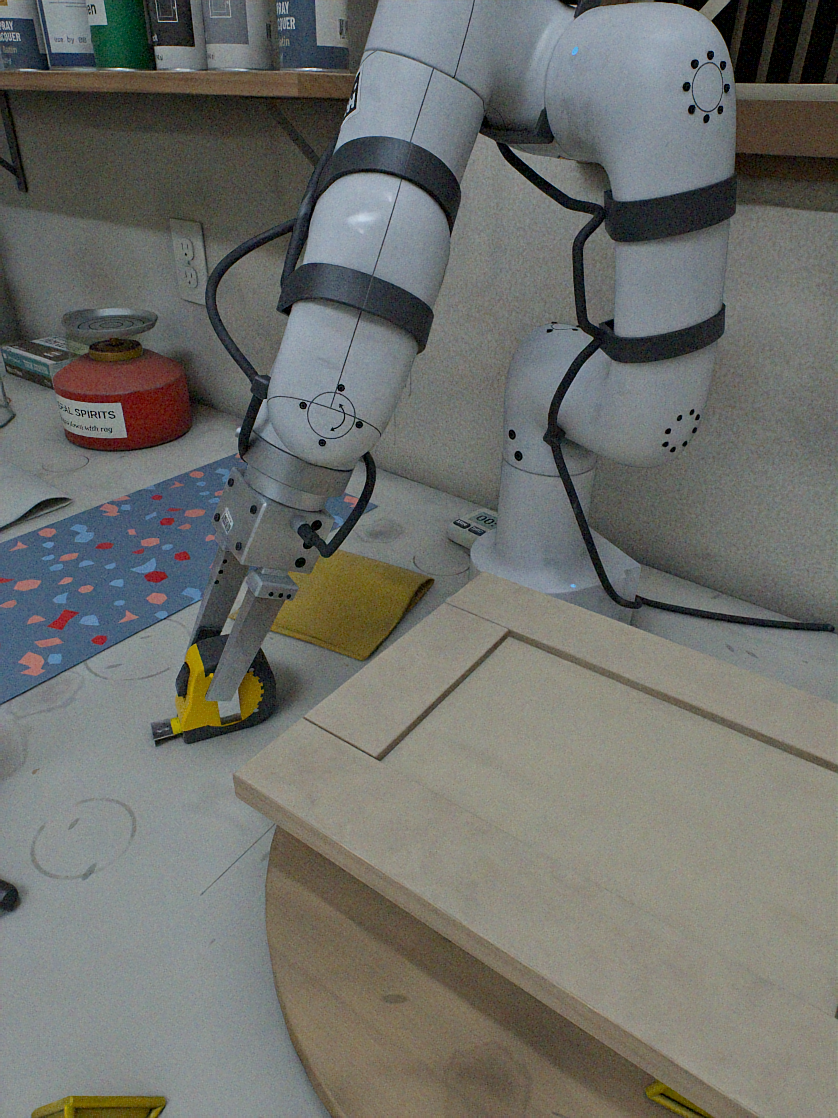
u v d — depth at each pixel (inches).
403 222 16.03
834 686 26.25
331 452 17.70
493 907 14.12
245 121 37.34
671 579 31.95
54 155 48.36
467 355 34.58
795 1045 12.15
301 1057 14.75
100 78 30.88
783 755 17.95
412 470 39.59
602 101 16.24
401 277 16.36
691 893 14.75
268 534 20.16
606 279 29.17
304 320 16.59
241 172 38.85
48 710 24.40
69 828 20.52
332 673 26.27
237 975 17.19
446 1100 13.79
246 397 45.84
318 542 19.41
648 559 32.87
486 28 16.56
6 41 37.64
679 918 14.29
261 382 18.15
